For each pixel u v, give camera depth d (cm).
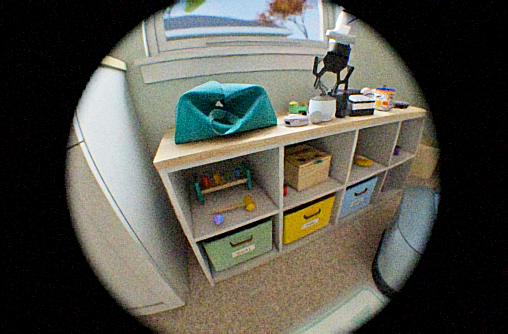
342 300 57.4
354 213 90.1
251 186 72.5
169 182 41.1
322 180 73.5
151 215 51.2
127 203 37.2
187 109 41.9
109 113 37.1
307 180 68.8
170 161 38.4
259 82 74.8
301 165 63.5
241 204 62.3
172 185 42.6
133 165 46.9
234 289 66.8
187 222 49.7
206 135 45.2
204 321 55.9
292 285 66.3
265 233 67.7
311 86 85.4
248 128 48.7
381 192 103.1
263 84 75.9
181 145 45.9
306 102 88.6
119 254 35.4
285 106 85.1
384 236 74.1
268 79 75.6
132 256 37.1
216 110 44.4
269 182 63.8
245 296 64.0
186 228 49.2
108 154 33.4
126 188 38.7
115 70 43.5
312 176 69.1
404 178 99.8
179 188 52.6
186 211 53.9
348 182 72.2
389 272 53.5
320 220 79.7
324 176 73.0
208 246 58.6
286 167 72.2
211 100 49.7
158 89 61.0
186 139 45.8
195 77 64.2
